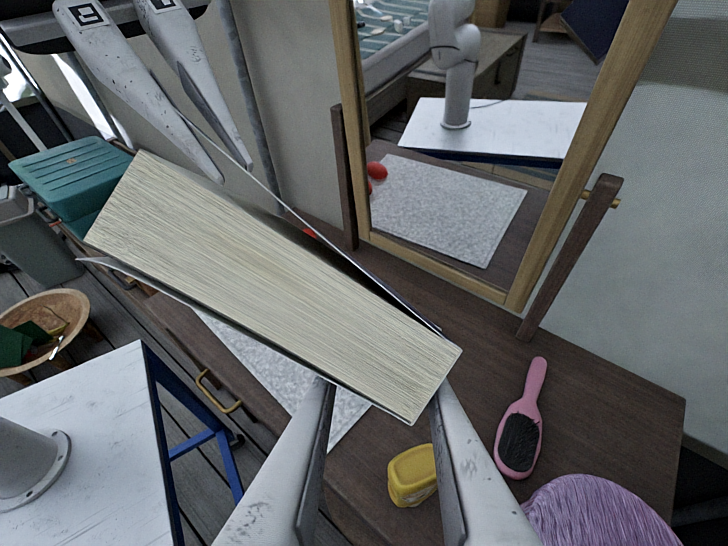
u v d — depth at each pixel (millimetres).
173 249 92
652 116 435
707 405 634
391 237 767
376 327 98
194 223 92
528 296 607
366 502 484
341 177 716
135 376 676
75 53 1565
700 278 510
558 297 688
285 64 792
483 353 651
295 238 118
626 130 459
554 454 522
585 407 572
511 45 382
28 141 2511
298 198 1112
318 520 1078
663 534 333
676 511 804
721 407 620
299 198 1108
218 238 93
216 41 893
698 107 404
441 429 94
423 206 638
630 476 498
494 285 656
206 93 178
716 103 393
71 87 1912
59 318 1505
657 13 293
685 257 506
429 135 528
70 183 1300
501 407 576
